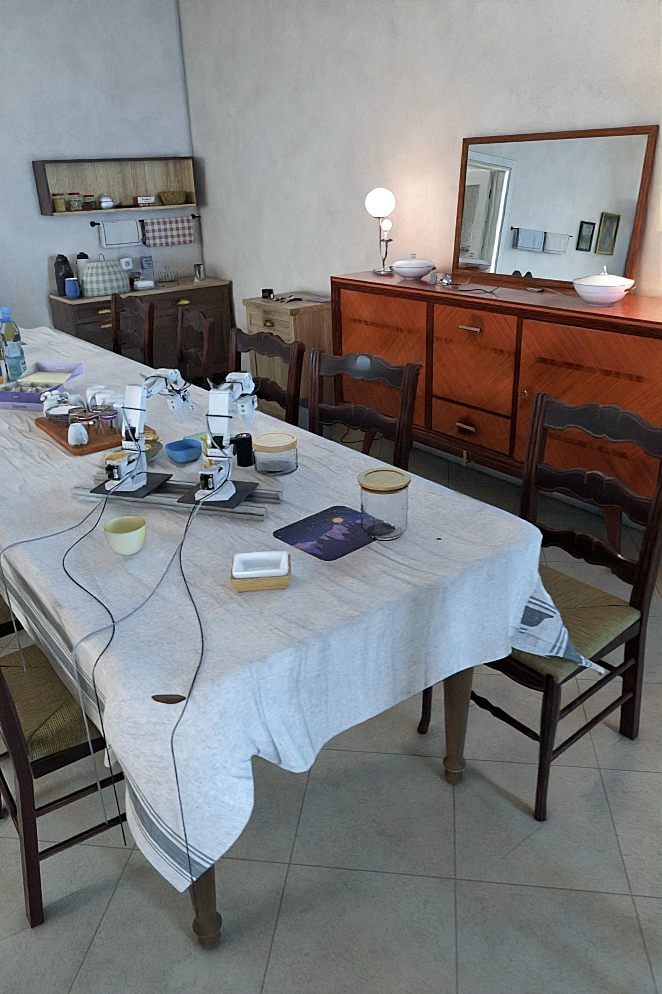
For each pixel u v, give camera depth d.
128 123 5.339
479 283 3.557
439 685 2.455
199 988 1.572
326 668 1.410
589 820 1.934
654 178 2.956
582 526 3.473
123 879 1.822
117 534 1.670
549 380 3.032
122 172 5.397
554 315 2.933
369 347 3.910
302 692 1.400
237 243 5.514
